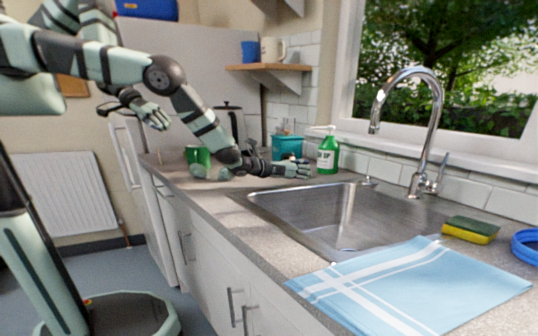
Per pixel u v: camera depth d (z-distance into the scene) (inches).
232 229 28.37
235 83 58.85
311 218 43.63
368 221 42.57
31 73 27.57
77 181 81.07
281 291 27.23
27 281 41.62
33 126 72.89
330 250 25.05
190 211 44.57
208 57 54.69
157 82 27.62
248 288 34.31
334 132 50.13
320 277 21.08
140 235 97.90
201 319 68.98
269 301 30.35
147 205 64.14
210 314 56.48
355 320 17.28
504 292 20.22
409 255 24.28
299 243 26.20
